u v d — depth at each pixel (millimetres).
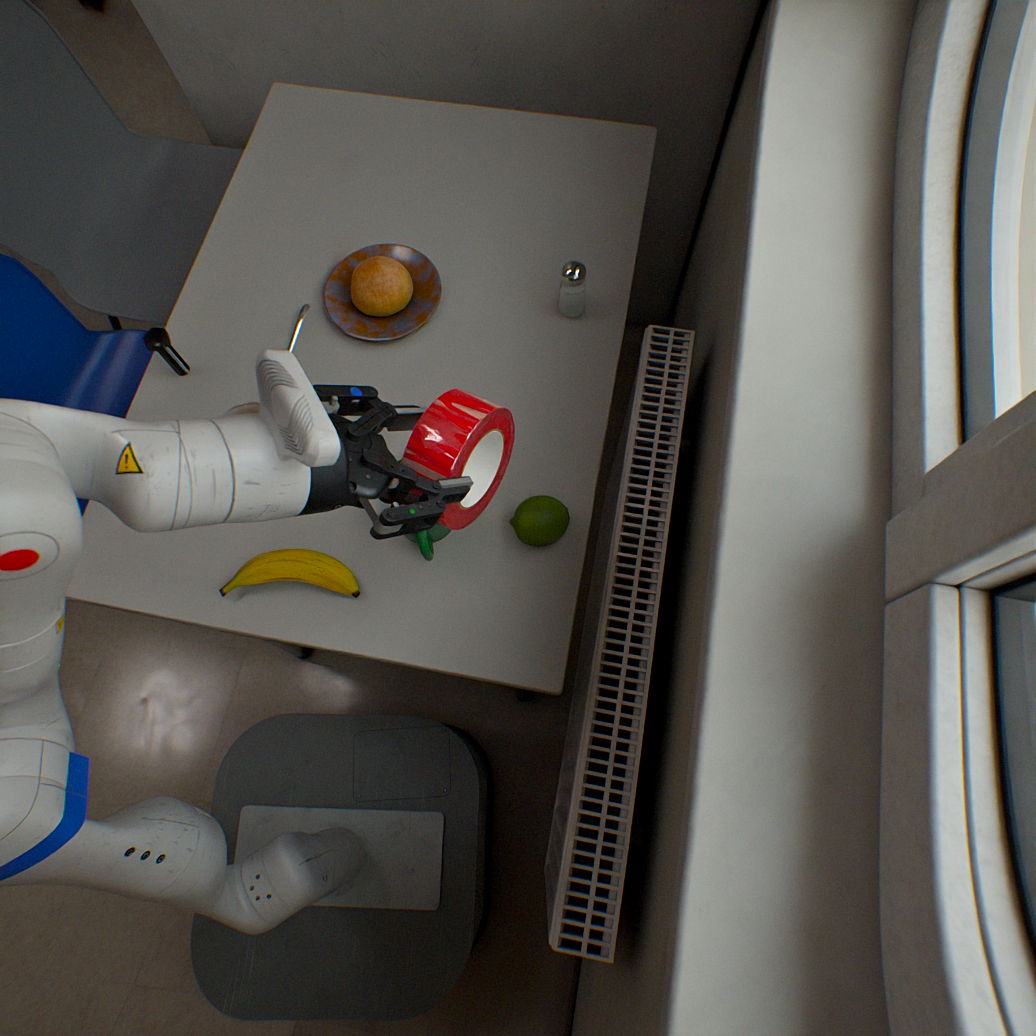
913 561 440
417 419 595
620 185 1059
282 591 849
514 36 1171
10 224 1263
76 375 1260
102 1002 1350
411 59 1246
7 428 360
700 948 439
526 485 890
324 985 1082
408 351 964
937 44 637
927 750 386
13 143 1282
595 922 734
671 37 1125
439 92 1298
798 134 675
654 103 1236
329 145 1103
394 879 1123
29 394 1198
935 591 414
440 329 976
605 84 1220
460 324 978
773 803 468
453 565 855
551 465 899
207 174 1461
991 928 355
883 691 450
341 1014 1069
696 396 1064
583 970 1227
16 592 370
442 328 976
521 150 1088
